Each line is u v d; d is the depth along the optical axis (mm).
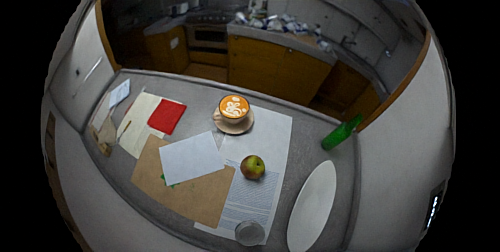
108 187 231
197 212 334
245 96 582
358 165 444
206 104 539
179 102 529
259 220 346
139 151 395
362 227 245
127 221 157
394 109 281
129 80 571
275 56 1190
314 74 1215
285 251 284
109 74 509
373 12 537
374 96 1095
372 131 417
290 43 1008
